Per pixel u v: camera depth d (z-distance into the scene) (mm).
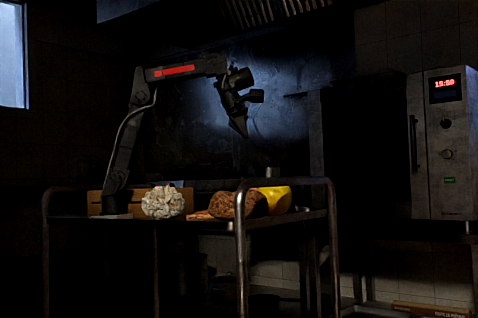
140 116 1505
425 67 2878
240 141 3707
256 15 3475
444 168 2128
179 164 4105
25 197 3520
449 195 2114
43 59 3708
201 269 3329
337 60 3220
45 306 1572
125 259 4188
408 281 2919
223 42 3776
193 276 3285
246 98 1528
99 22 3243
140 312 3695
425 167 2176
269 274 3531
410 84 2223
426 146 2184
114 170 1497
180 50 4123
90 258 3925
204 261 3363
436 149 2149
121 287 3635
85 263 3888
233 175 3745
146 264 4281
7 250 2836
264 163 3567
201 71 1520
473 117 2138
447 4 2811
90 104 4003
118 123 4209
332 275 1499
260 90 1515
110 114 4150
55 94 3767
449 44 2800
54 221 1548
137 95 1492
